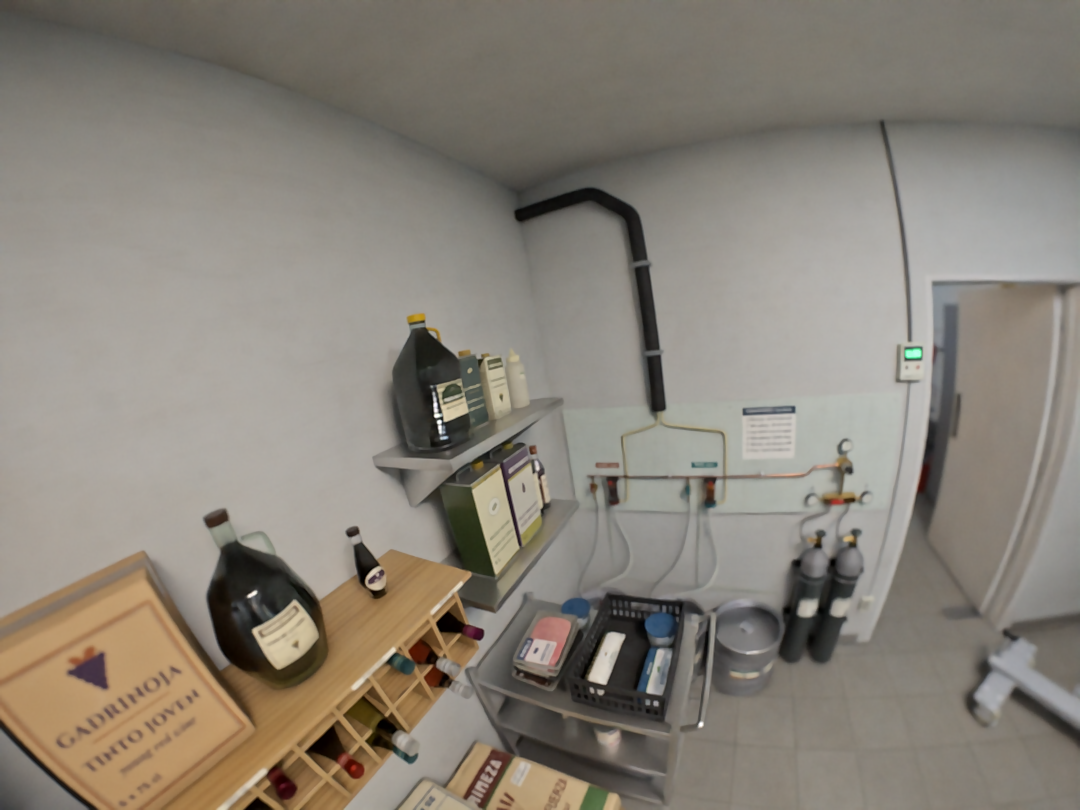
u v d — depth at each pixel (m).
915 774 0.662
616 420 1.705
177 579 0.393
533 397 1.677
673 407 1.569
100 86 0.191
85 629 0.168
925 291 0.955
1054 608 0.793
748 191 1.170
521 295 1.605
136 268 0.340
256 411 0.576
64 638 0.144
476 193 1.278
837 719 1.069
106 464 0.310
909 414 1.109
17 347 0.182
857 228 1.020
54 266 0.217
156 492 0.384
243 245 0.523
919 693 0.975
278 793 0.261
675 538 1.764
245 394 0.554
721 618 1.629
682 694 0.854
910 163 0.823
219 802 0.197
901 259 0.969
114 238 0.296
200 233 0.437
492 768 0.908
